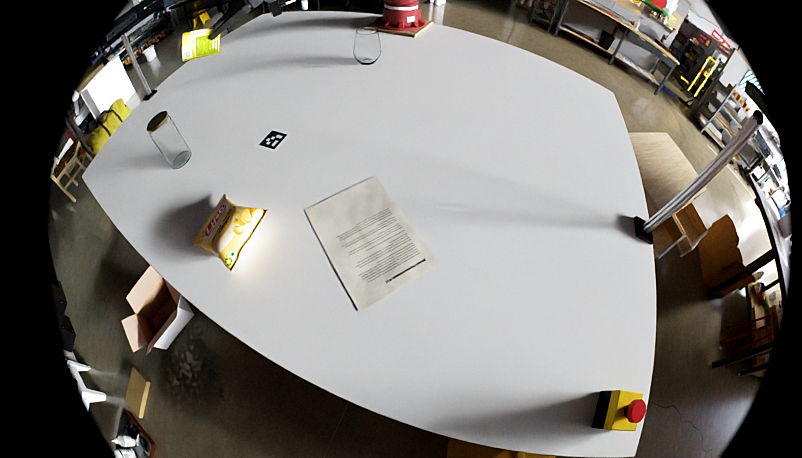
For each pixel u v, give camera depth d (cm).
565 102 74.5
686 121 316.3
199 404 87.5
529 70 82.2
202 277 38.2
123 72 173.8
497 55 84.8
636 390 35.1
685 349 120.3
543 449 30.8
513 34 314.7
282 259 41.8
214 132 54.8
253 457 81.4
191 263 39.0
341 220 46.1
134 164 48.5
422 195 50.2
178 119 57.5
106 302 95.4
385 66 72.0
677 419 95.8
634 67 320.1
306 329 37.2
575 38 375.5
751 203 256.0
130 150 51.0
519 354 38.2
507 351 38.4
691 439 85.3
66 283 86.6
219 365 99.5
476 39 90.8
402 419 32.6
